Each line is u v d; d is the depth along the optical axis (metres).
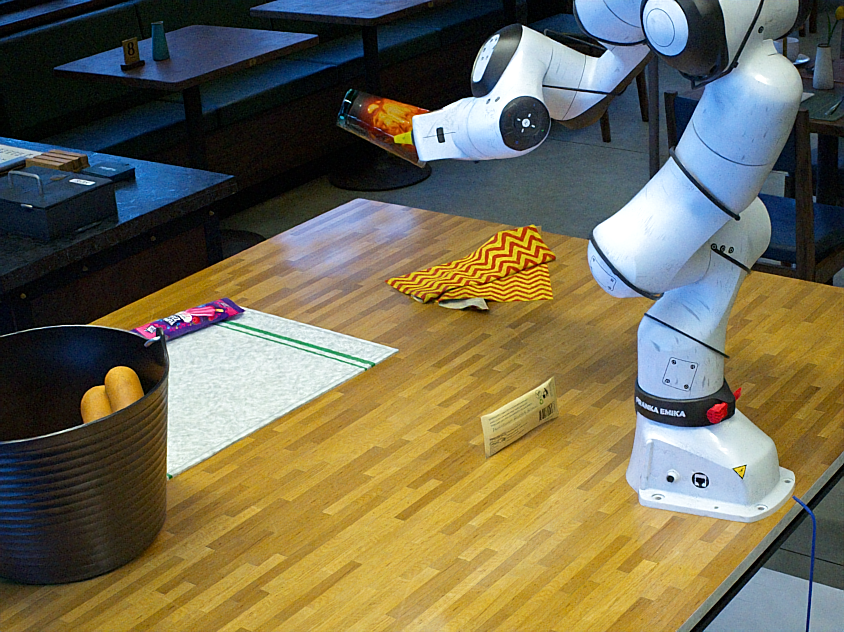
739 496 1.859
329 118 5.959
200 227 2.909
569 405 2.171
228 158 5.522
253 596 1.747
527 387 2.233
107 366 1.947
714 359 1.850
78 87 5.251
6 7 5.233
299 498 1.959
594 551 1.805
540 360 2.319
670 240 1.730
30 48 5.066
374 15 5.335
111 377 1.882
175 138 5.244
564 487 1.952
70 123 5.245
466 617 1.689
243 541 1.864
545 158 6.125
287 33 5.132
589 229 5.310
